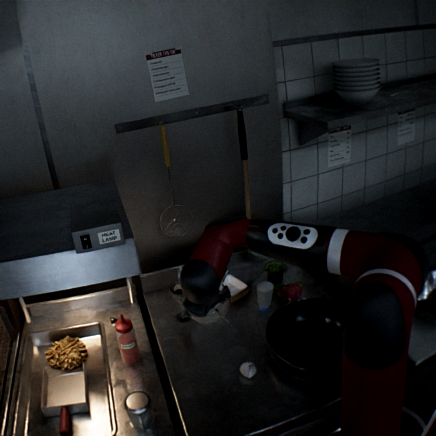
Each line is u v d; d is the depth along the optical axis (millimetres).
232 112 1416
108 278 831
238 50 1357
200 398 908
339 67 1255
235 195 1507
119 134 1400
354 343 408
